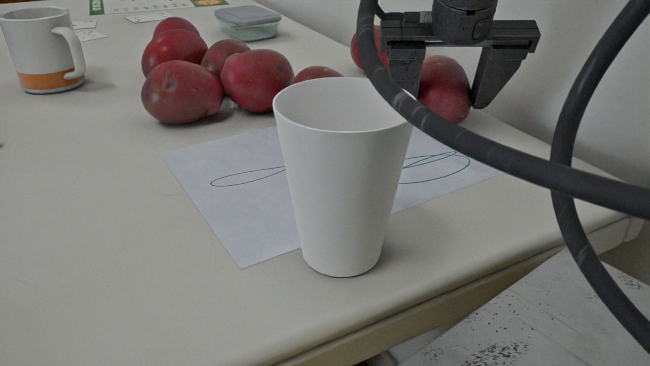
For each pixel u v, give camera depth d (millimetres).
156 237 391
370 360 1167
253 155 509
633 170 504
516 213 420
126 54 812
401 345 1038
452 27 453
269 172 479
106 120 585
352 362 341
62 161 498
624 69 488
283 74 574
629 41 477
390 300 335
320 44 864
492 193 447
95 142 535
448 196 443
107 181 465
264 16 874
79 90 670
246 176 472
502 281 388
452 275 356
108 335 306
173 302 330
